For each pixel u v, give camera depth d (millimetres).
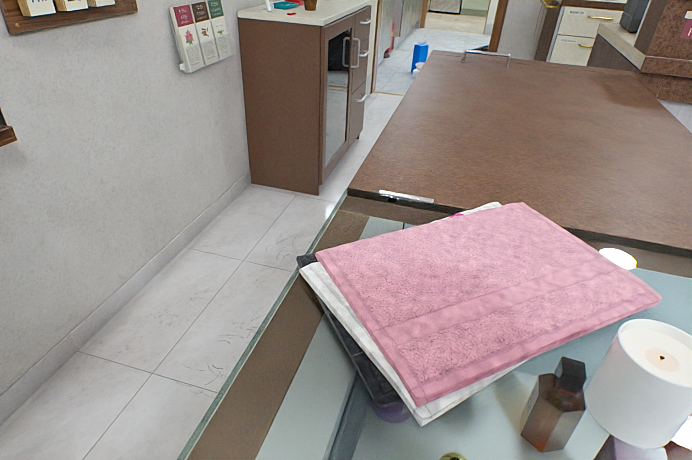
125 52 1370
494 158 688
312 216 2155
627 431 293
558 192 603
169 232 1775
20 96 1075
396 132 760
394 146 708
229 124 2068
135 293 1634
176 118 1677
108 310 1512
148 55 1469
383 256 420
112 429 1199
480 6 8240
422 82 1037
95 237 1398
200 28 1661
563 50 2796
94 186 1354
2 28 1004
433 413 298
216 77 1886
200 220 1973
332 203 2269
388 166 645
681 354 292
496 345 334
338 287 389
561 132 800
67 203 1270
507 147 728
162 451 1156
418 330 343
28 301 1208
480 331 345
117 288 1543
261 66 2038
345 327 361
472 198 576
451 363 318
